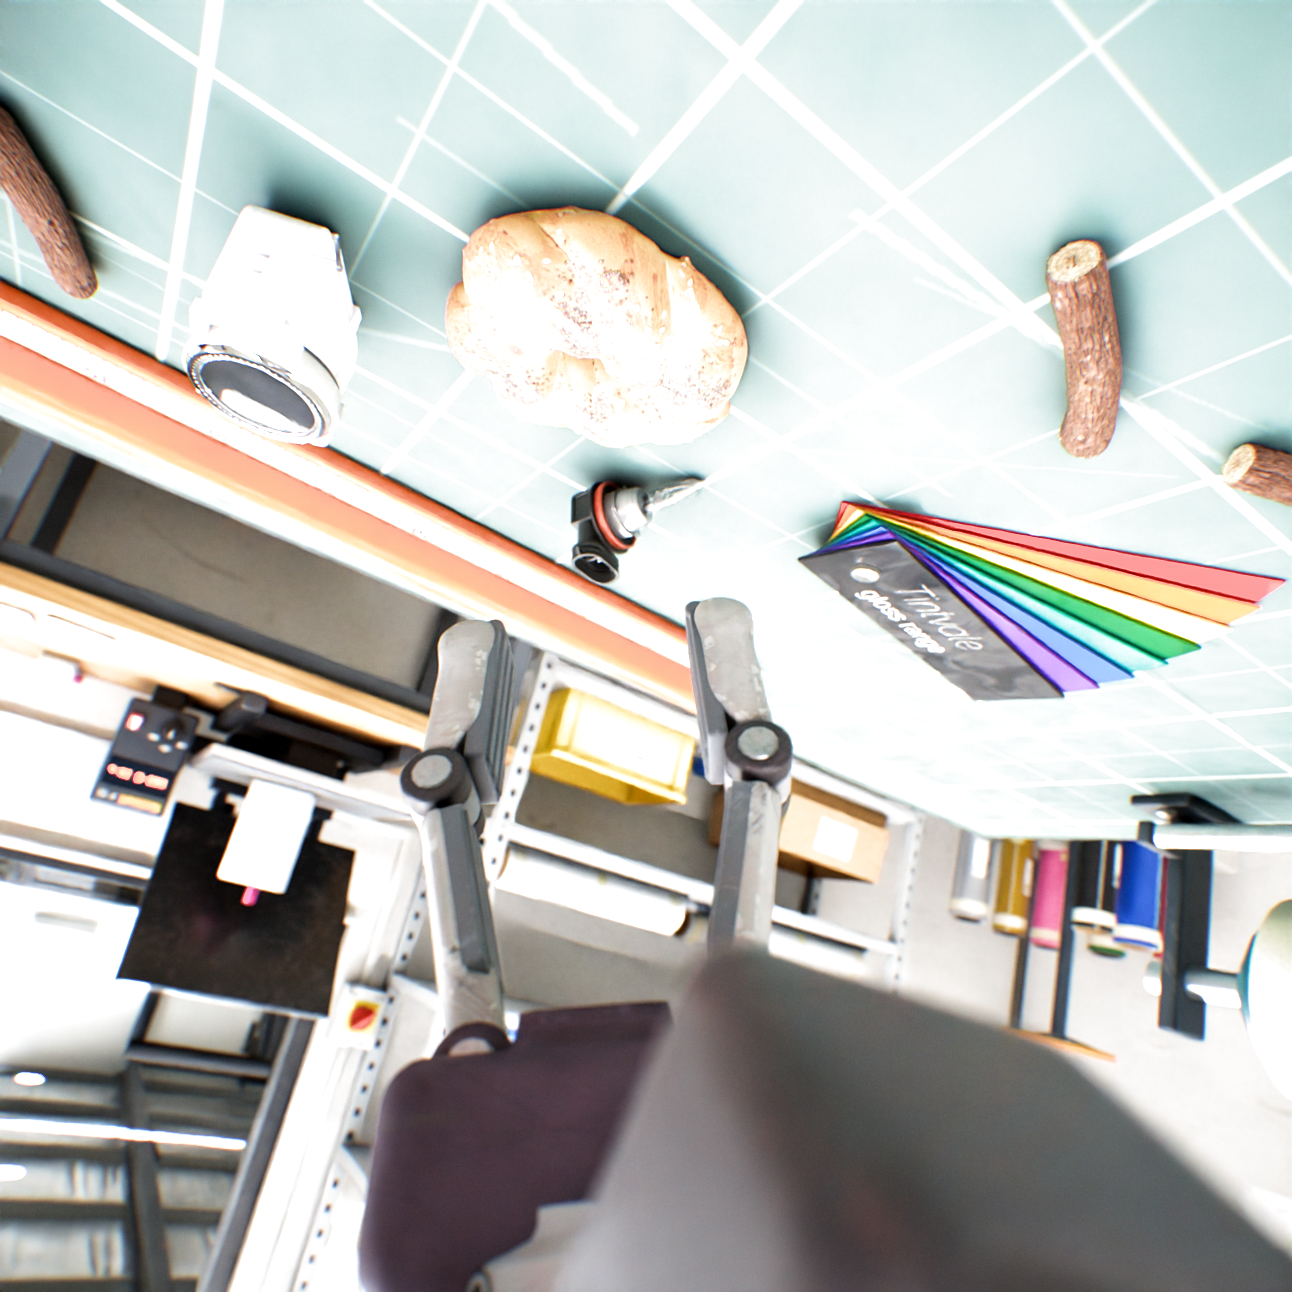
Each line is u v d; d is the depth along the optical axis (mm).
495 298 252
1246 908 2863
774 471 345
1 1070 13442
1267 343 233
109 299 343
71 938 14030
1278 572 329
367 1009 2060
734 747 153
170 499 2038
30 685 1854
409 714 1605
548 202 245
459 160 239
